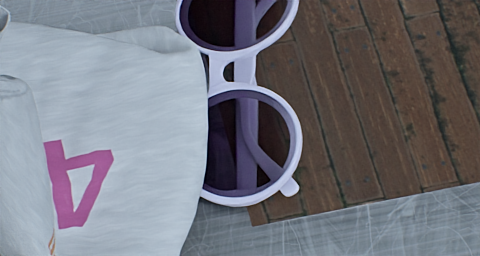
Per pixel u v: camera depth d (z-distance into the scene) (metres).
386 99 0.605
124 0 0.624
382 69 0.611
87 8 0.623
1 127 0.478
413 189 0.590
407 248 0.581
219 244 0.582
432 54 0.613
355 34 0.617
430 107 0.604
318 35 0.617
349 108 0.604
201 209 0.587
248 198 0.571
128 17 0.621
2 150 0.486
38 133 0.504
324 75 0.609
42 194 0.512
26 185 0.502
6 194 0.502
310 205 0.587
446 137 0.599
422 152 0.596
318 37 0.616
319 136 0.599
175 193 0.565
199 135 0.573
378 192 0.589
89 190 0.573
